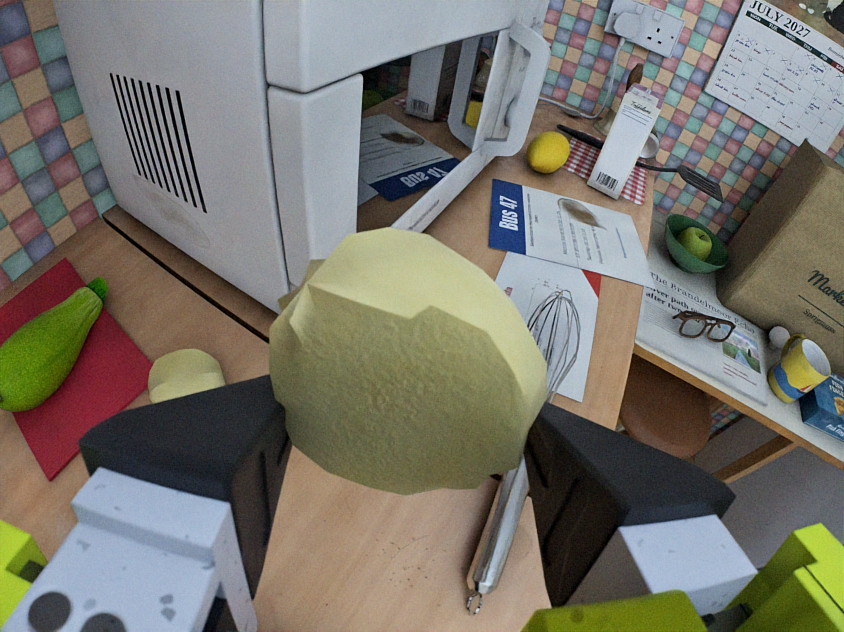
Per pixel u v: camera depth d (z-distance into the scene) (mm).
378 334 68
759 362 575
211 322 322
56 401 242
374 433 80
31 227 310
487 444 80
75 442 227
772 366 562
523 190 518
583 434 82
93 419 242
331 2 142
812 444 477
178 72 190
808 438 484
